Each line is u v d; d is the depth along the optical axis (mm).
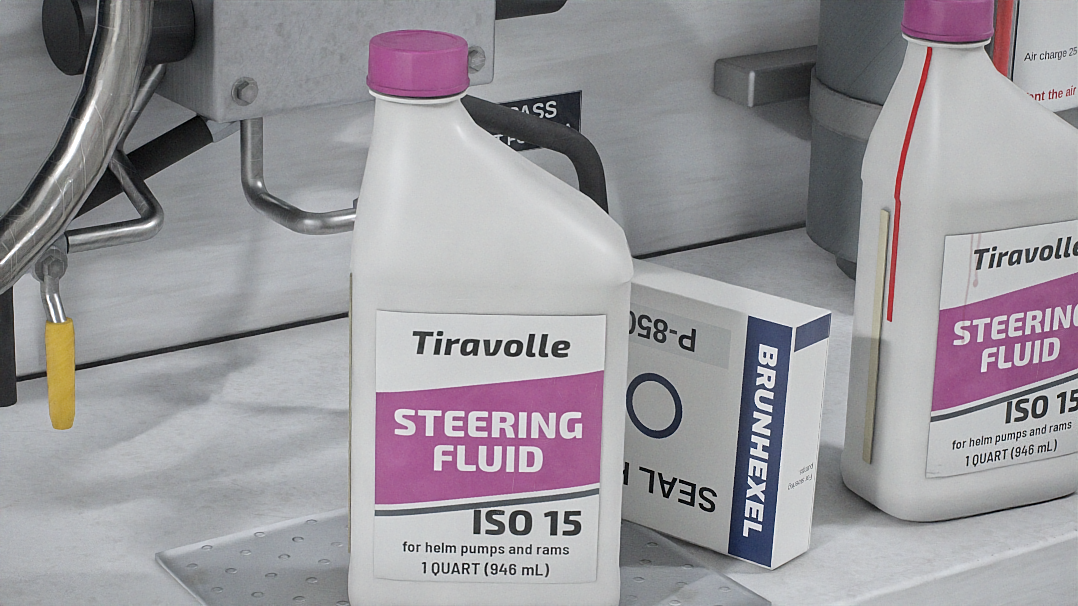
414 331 1029
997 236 1160
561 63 1478
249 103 1274
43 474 1224
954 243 1153
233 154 1373
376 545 1061
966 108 1144
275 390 1332
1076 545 1160
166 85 1305
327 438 1275
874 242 1182
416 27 1319
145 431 1276
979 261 1160
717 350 1134
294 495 1209
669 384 1154
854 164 1474
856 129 1464
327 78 1297
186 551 1142
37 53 1293
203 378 1345
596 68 1493
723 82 1536
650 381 1159
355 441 1055
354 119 1410
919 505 1191
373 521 1059
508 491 1052
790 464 1133
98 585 1115
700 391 1144
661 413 1160
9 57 1285
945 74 1143
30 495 1201
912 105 1152
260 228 1395
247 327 1408
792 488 1139
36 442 1260
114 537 1160
